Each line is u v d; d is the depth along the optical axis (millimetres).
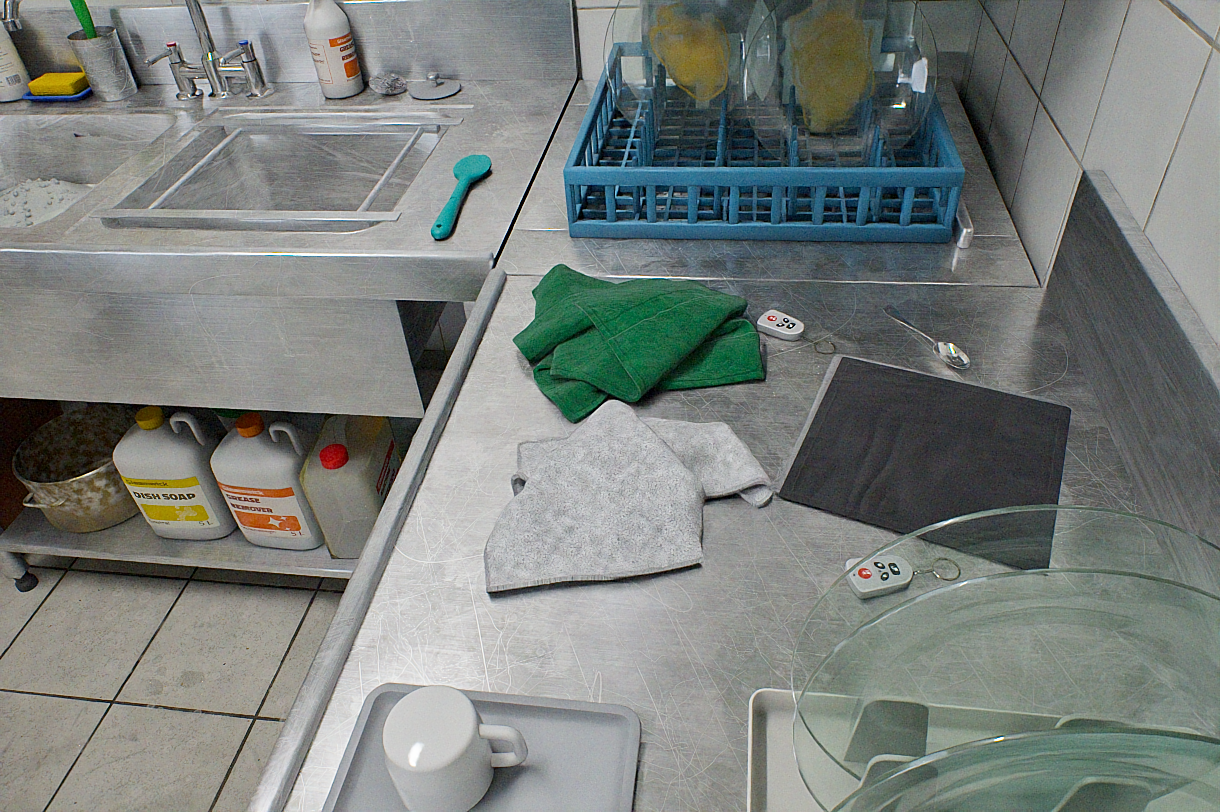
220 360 1372
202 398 1434
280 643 1776
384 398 1373
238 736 1623
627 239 1181
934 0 1502
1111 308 842
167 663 1757
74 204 1390
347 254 1177
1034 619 684
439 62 1676
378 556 763
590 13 1600
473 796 590
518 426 901
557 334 957
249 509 1680
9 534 1833
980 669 654
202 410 2112
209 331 1335
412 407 1377
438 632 712
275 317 1298
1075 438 834
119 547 1784
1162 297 746
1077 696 633
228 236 1272
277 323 1305
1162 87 810
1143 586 701
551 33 1610
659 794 598
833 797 585
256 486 1630
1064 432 838
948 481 799
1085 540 740
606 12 1594
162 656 1771
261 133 1606
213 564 1747
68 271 1265
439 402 921
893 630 685
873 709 557
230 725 1641
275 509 1665
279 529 1704
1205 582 655
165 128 1690
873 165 1214
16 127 1738
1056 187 1074
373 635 714
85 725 1661
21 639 1827
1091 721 532
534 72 1662
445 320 2112
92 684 1731
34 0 1740
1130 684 637
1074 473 800
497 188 1325
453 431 902
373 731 643
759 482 790
